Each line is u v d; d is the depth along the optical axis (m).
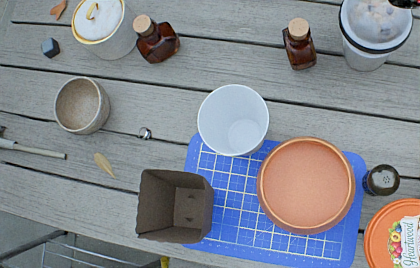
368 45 0.602
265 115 0.576
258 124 0.666
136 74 0.685
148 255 1.340
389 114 0.674
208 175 0.652
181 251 0.632
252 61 0.689
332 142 0.665
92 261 1.332
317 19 0.703
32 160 0.656
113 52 0.661
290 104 0.677
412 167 0.659
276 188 0.639
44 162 0.655
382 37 0.544
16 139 0.662
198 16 0.704
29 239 1.340
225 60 0.689
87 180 0.651
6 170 0.652
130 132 0.666
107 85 0.681
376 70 0.688
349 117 0.673
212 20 0.703
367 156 0.662
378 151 0.663
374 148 0.664
